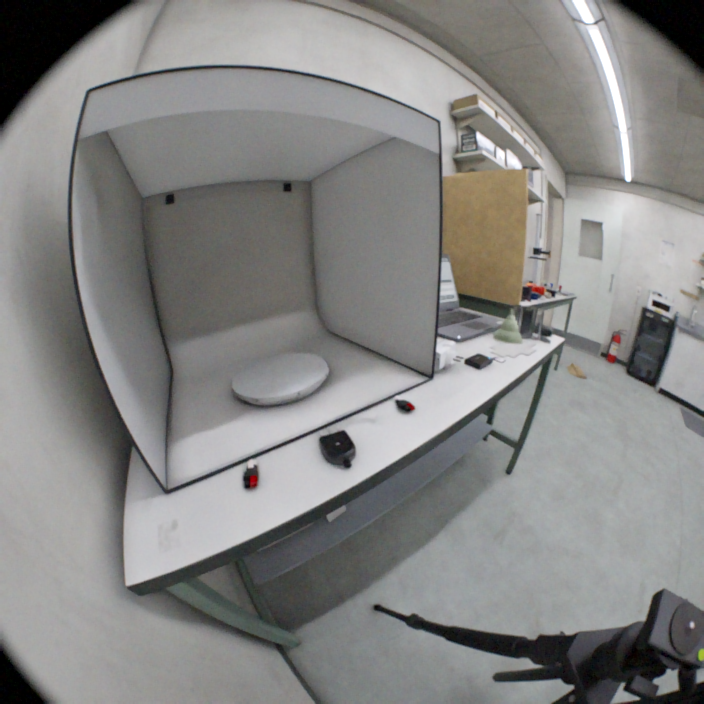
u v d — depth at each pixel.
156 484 0.259
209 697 0.107
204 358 0.595
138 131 0.123
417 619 0.387
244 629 0.313
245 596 0.568
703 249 0.923
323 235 0.654
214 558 0.194
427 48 0.507
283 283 0.709
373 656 0.498
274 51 0.305
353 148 0.398
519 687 0.322
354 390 0.476
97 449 0.218
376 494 0.854
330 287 0.713
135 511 0.213
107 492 0.205
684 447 1.009
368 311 0.608
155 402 0.341
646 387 1.859
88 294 0.140
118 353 0.216
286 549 0.654
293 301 0.752
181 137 0.195
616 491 0.912
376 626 0.593
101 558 0.128
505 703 0.285
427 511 1.008
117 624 0.086
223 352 0.626
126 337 0.255
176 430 0.361
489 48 0.454
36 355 0.109
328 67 0.443
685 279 1.299
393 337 0.567
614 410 1.549
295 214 0.635
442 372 0.544
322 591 0.702
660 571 0.445
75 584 0.068
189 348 0.583
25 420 0.081
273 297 0.707
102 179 0.122
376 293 0.562
